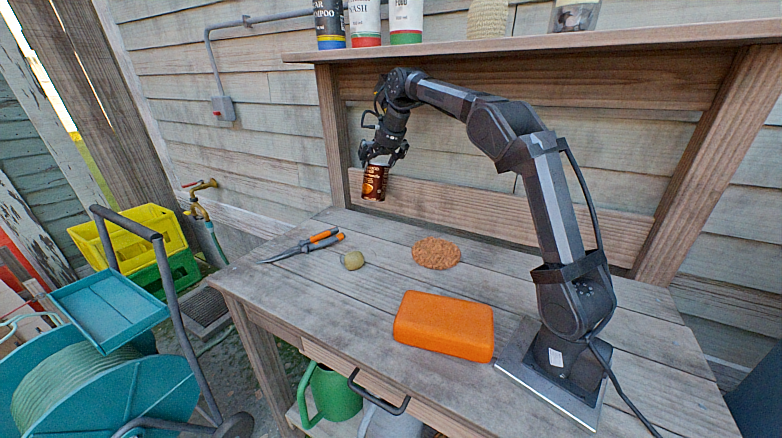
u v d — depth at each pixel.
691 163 0.501
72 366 0.777
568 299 0.340
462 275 0.644
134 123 1.652
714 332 0.684
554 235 0.354
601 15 0.549
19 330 1.365
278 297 0.588
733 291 0.633
